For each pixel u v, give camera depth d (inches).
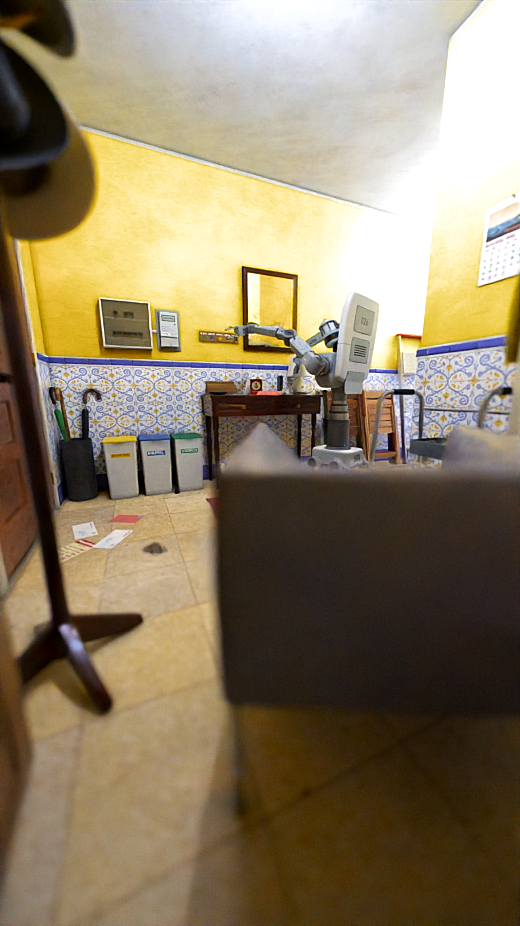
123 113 79.34
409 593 17.66
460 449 35.20
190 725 29.70
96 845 21.82
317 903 19.32
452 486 16.70
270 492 17.19
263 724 29.78
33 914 18.93
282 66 68.00
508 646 18.08
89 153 30.06
